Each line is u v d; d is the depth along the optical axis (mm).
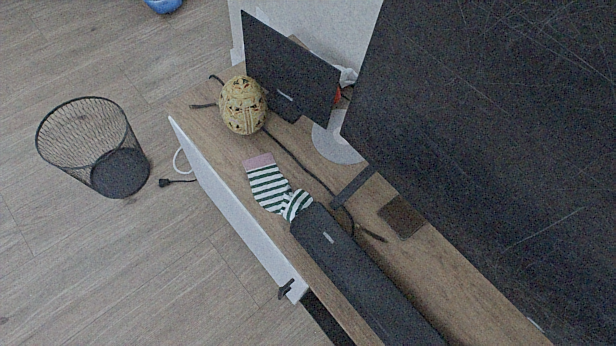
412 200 636
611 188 341
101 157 1293
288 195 681
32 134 1328
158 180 1256
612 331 444
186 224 1214
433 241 682
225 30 1660
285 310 1111
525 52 331
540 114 355
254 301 1116
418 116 496
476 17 349
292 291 845
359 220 690
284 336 1077
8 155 1281
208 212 1240
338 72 603
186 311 1088
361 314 586
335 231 618
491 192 470
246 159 733
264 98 681
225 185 731
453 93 425
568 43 299
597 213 368
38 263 1118
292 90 737
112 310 1073
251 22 657
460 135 455
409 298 628
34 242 1147
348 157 753
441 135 482
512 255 510
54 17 1613
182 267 1147
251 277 1150
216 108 786
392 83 499
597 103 308
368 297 570
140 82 1480
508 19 326
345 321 602
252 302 1114
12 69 1460
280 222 675
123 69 1505
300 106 762
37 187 1234
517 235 478
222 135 755
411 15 408
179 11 1695
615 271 391
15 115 1360
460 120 441
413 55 440
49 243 1149
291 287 816
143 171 1223
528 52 329
